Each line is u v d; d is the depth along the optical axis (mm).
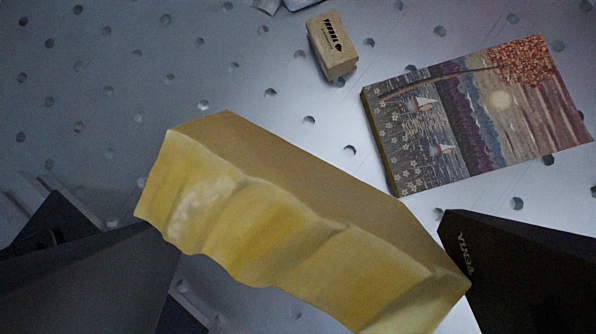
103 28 340
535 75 264
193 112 315
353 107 299
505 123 261
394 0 310
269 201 70
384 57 303
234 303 285
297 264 75
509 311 64
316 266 75
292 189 73
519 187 274
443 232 95
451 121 266
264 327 280
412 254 73
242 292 286
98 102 328
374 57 304
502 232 66
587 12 294
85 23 343
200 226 69
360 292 74
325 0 317
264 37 319
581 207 266
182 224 70
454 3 303
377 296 72
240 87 314
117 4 342
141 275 73
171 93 320
